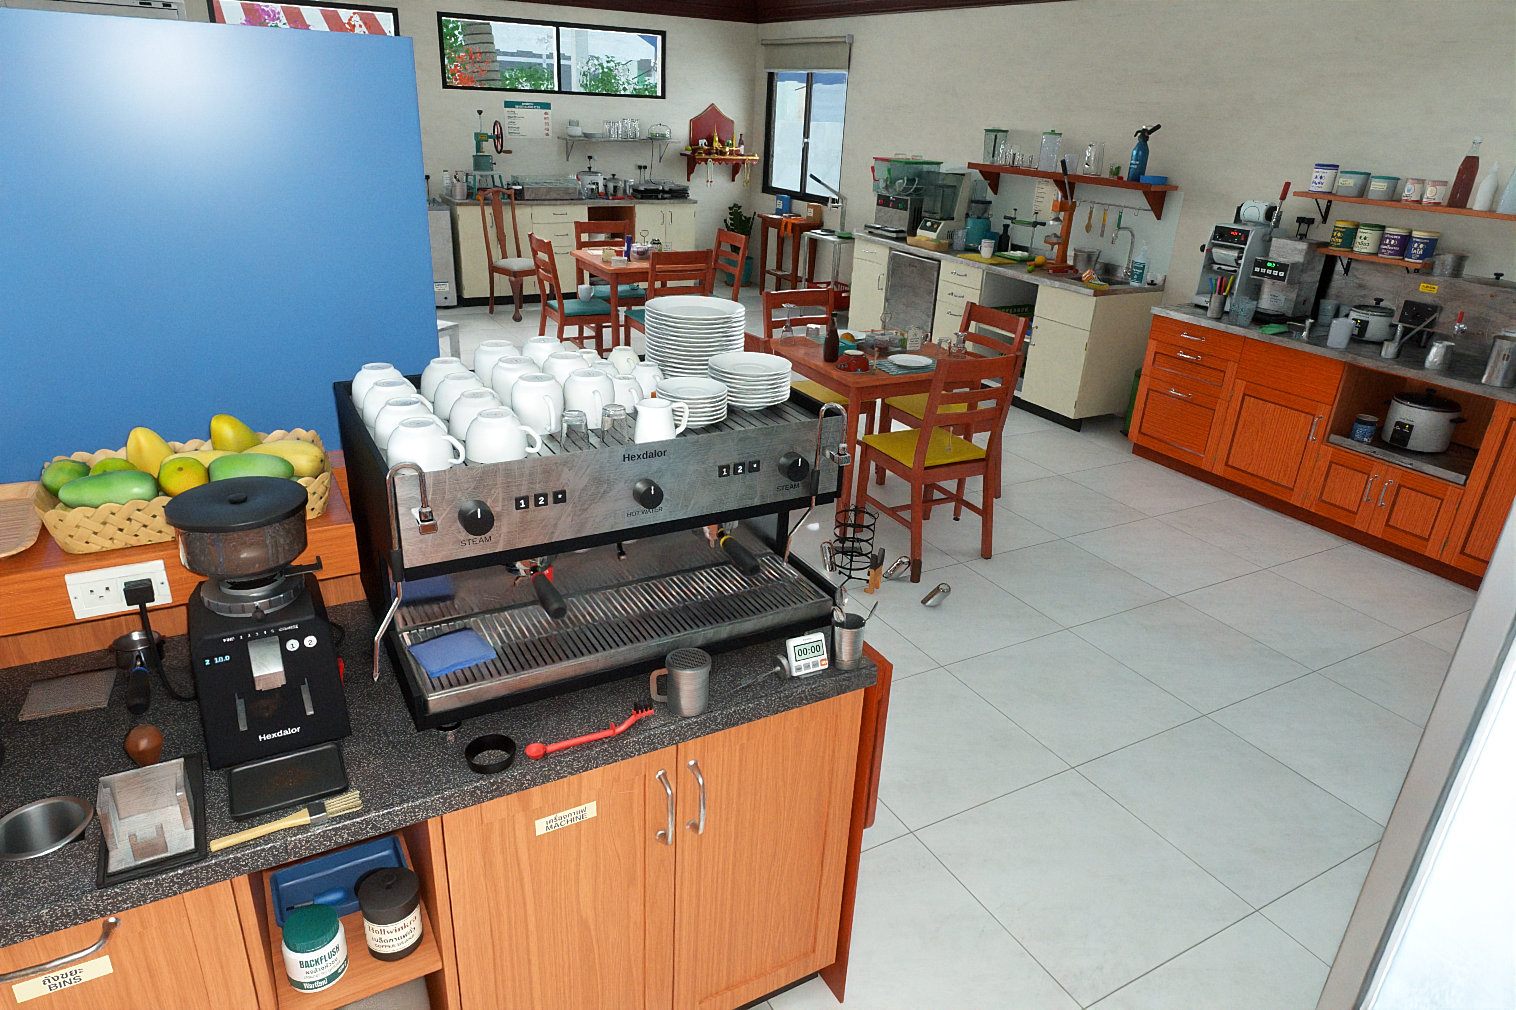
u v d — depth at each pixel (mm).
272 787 1337
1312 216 4854
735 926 1821
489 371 1684
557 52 8334
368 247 1866
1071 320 5605
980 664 3310
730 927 1815
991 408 3824
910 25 7249
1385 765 2893
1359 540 4415
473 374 1595
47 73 1538
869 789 1857
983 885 2369
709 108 9150
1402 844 986
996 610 3673
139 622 1657
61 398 1707
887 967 2131
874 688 1729
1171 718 3067
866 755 1789
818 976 2101
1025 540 4284
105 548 1394
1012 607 3701
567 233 8334
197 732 1447
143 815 1262
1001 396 3805
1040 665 3323
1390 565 4221
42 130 1560
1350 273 4744
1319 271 4799
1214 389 4869
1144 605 3769
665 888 1676
